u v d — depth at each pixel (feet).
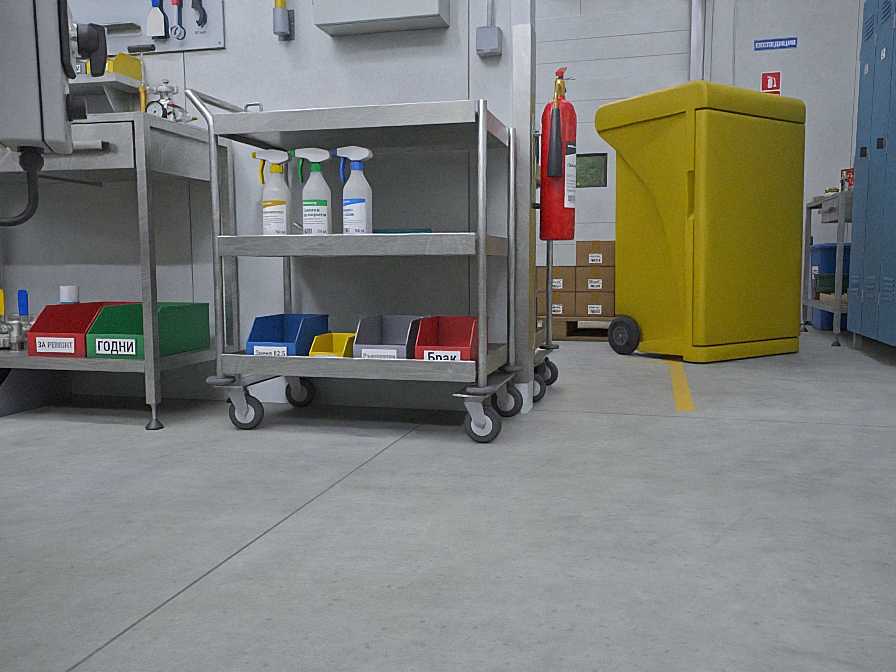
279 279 8.806
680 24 19.906
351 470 5.963
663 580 3.894
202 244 9.012
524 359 8.159
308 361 7.031
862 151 13.062
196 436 7.175
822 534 4.557
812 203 16.797
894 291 11.417
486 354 6.671
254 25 8.611
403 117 6.609
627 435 7.133
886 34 12.203
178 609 3.598
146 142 7.268
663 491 5.394
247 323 8.956
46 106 2.414
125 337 7.582
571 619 3.471
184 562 4.158
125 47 8.988
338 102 8.445
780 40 19.491
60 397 8.995
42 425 7.724
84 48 2.517
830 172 19.473
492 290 8.198
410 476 5.786
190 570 4.049
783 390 9.611
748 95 12.311
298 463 6.181
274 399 8.926
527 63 7.886
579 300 15.882
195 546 4.389
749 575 3.960
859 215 13.438
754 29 19.624
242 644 3.263
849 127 19.284
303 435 7.186
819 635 3.337
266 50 8.601
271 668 3.070
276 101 8.625
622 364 12.091
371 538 4.491
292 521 4.796
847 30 19.118
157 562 4.162
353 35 8.336
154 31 8.764
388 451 6.557
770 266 12.886
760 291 12.766
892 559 4.186
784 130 12.896
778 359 12.647
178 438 7.099
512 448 6.645
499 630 3.369
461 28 8.040
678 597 3.699
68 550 4.354
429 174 8.260
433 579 3.908
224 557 4.221
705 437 7.049
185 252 9.076
